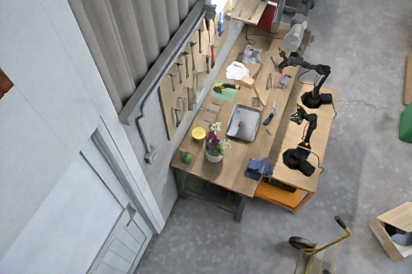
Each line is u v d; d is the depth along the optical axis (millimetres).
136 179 1836
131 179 1771
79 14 919
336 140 3502
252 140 2481
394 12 4681
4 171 850
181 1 1602
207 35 2112
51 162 1029
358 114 3691
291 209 2965
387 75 4016
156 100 1710
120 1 1106
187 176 3067
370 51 4245
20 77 791
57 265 1466
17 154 873
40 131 928
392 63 4127
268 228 2986
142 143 1737
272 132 2568
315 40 4357
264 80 2864
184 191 2985
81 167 1361
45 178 1028
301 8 4726
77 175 1353
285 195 3006
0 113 772
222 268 2799
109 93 1233
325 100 2903
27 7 739
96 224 1715
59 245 1418
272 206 3100
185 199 3133
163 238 2937
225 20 2420
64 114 1005
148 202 2232
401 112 3707
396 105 3762
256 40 3143
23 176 927
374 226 2850
